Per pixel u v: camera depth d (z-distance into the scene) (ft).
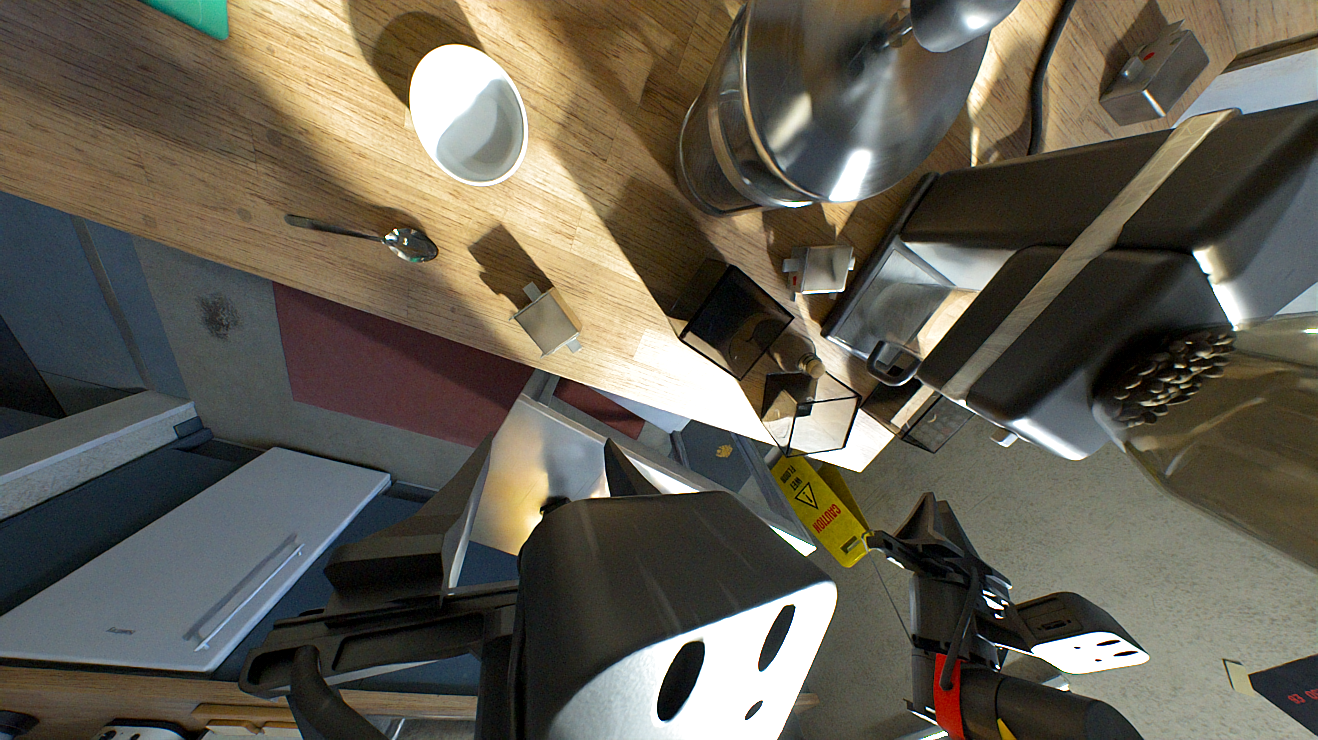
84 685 2.018
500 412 4.446
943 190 0.772
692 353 1.107
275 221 0.756
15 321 3.066
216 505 3.306
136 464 3.333
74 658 2.095
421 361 3.915
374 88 0.654
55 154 0.627
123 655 2.212
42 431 2.827
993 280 0.611
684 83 0.718
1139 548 2.362
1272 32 0.714
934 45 0.243
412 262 0.852
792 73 0.306
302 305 3.383
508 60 0.660
